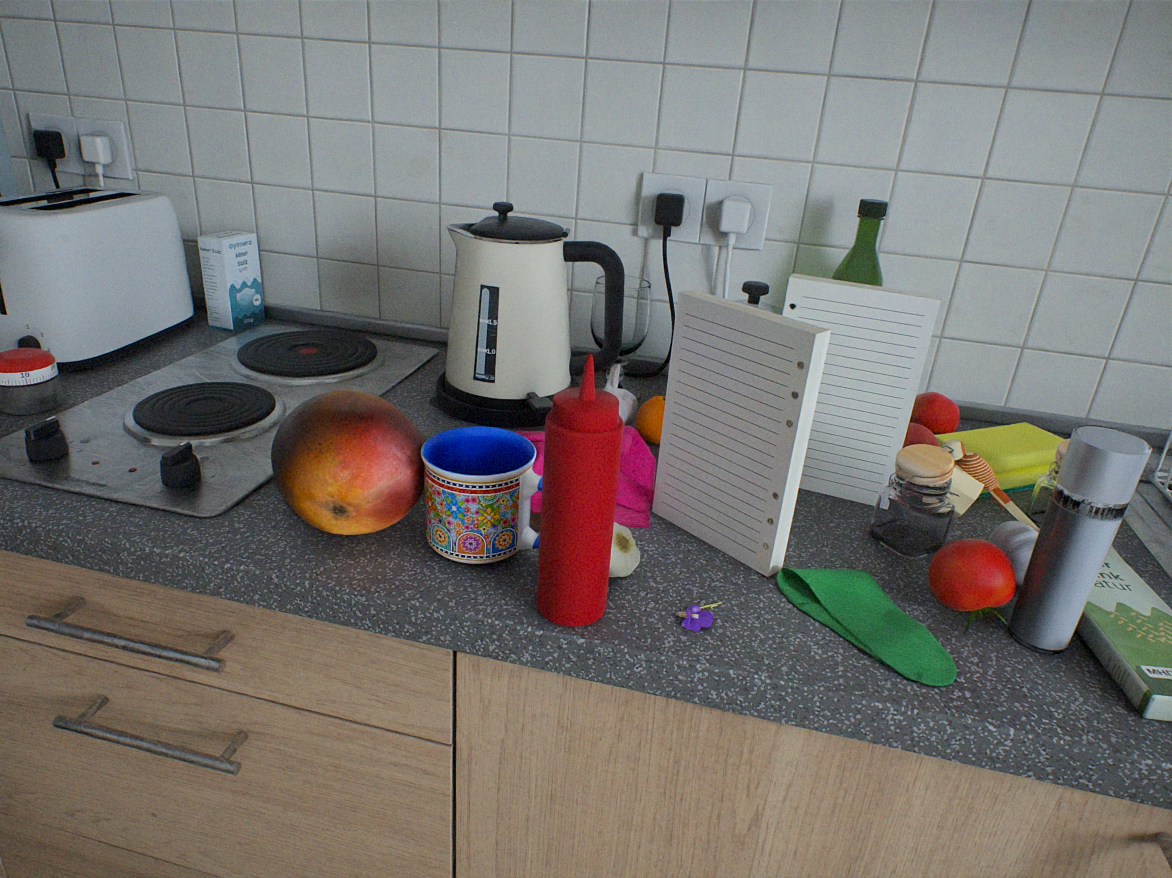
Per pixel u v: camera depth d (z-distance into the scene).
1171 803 0.518
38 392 0.857
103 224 0.974
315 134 1.119
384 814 0.771
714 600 0.636
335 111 1.099
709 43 0.957
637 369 1.124
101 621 0.758
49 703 0.829
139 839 0.888
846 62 0.931
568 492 0.544
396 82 1.064
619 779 0.679
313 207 1.163
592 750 0.673
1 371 0.834
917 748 0.548
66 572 0.743
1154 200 0.912
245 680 0.743
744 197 1.007
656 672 0.576
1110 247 0.941
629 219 1.062
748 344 0.630
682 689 0.576
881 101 0.938
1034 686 0.568
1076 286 0.966
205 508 0.701
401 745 0.727
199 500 0.712
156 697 0.783
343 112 1.097
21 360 0.843
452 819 0.754
